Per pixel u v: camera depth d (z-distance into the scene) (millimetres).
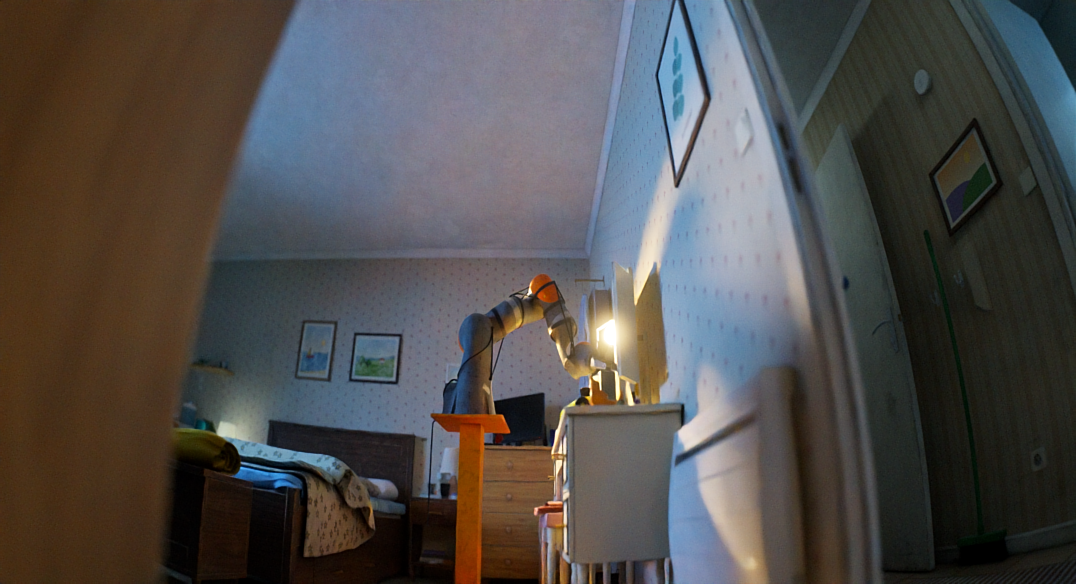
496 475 3251
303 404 3853
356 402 3866
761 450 761
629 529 1395
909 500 1518
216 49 396
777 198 873
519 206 3777
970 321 1334
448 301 4207
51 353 203
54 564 176
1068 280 785
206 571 1243
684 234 1552
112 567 237
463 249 4342
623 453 1487
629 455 1484
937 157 1521
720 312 1226
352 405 3856
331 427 3714
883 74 1864
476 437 1969
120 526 256
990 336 1207
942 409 1483
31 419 178
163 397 333
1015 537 915
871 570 551
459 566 1770
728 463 909
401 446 3688
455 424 2028
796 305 801
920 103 1601
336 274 4328
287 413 3820
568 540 1410
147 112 303
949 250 1474
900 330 1692
